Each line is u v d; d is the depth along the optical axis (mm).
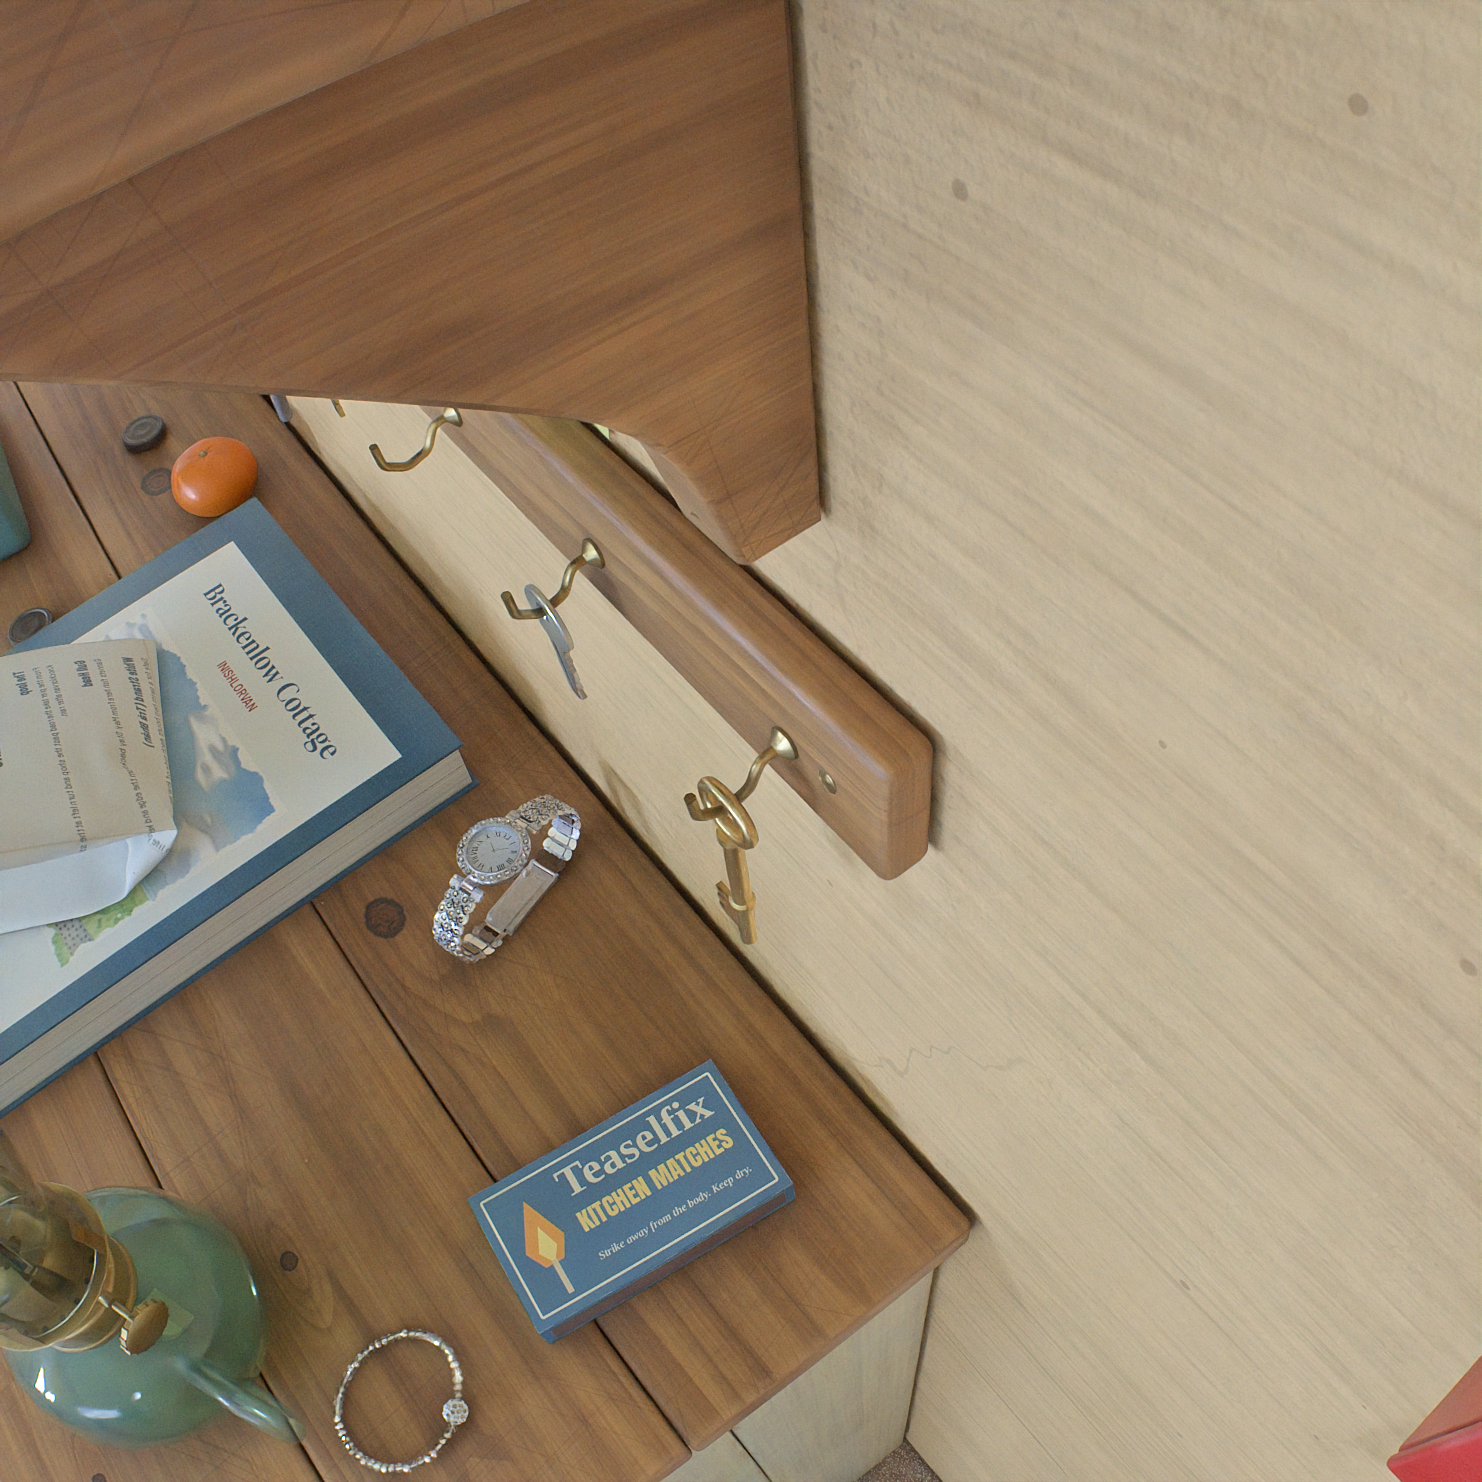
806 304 243
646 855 645
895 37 184
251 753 627
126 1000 573
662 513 352
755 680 332
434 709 679
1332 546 172
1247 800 221
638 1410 475
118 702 614
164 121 77
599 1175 510
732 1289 501
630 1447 467
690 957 587
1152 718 231
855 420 259
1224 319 166
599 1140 519
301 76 81
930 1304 704
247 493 771
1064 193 176
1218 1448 429
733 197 214
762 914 526
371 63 85
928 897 368
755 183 215
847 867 411
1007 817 301
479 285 195
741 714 355
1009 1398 679
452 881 567
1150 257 170
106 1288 421
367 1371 487
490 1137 544
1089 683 242
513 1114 549
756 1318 494
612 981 583
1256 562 187
